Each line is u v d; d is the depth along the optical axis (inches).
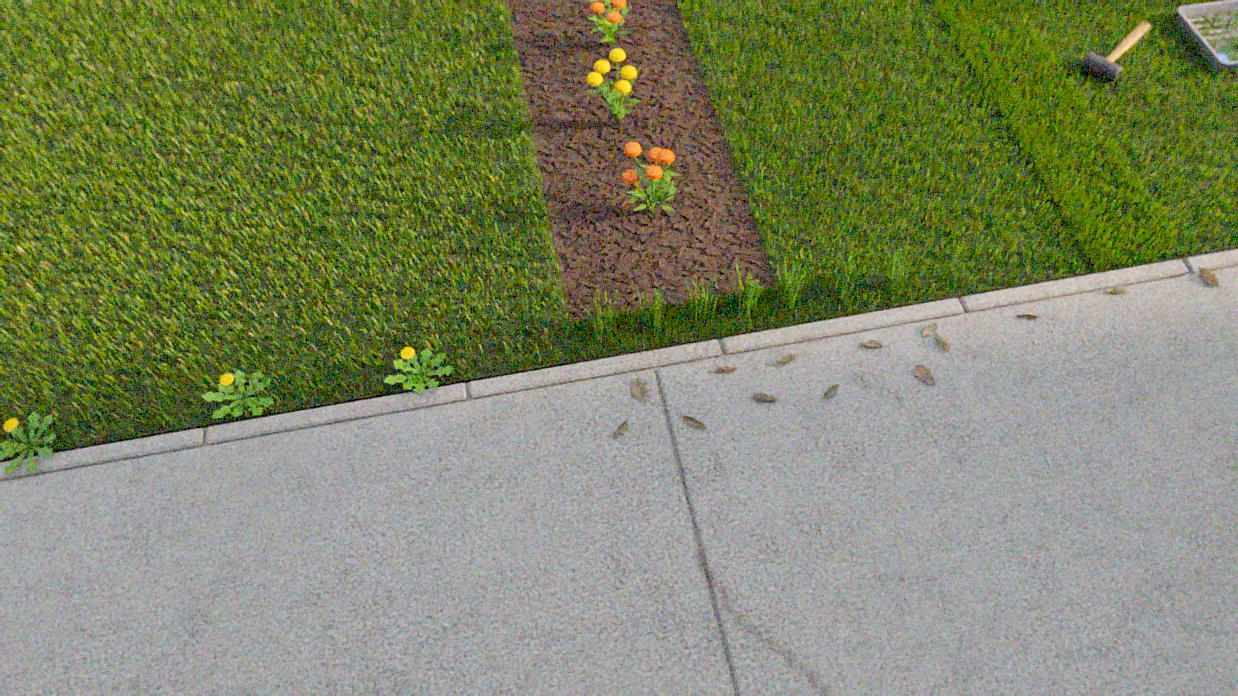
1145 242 89.08
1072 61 103.72
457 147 97.97
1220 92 100.09
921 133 97.91
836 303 85.78
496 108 100.51
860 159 96.01
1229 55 103.13
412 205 93.50
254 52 107.11
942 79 102.07
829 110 100.14
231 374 78.44
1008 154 95.58
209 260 89.63
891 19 108.44
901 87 101.92
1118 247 87.61
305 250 90.36
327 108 102.30
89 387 81.62
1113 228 89.74
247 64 105.71
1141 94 100.57
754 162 96.00
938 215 91.00
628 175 87.13
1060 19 107.82
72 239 92.30
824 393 80.19
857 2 109.91
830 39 104.80
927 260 87.80
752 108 100.28
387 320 86.15
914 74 103.05
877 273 87.76
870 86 101.38
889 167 95.19
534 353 83.76
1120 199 91.60
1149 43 104.90
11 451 78.72
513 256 88.81
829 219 91.06
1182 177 92.84
